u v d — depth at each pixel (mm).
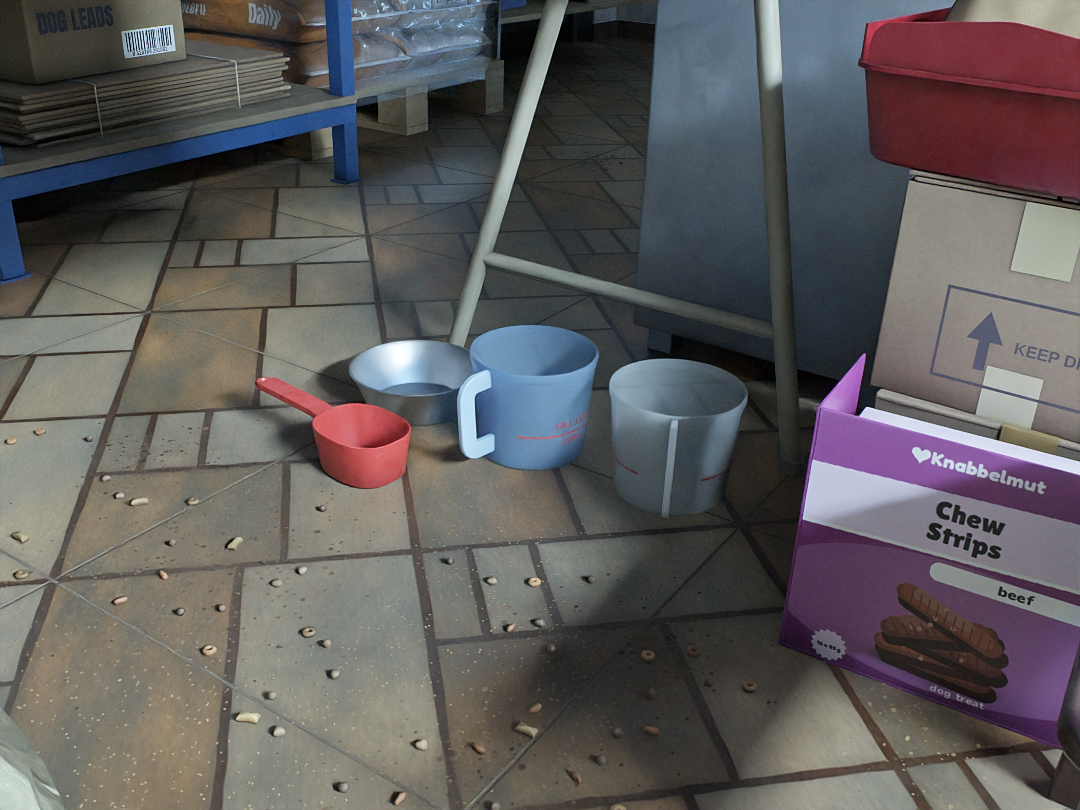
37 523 1149
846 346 1415
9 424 1345
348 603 1042
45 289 1763
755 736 898
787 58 1322
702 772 860
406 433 1256
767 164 1165
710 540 1159
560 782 846
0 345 1558
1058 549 831
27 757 382
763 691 947
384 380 1463
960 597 890
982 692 912
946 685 928
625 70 3861
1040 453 935
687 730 901
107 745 867
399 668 960
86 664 952
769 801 835
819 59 1301
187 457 1285
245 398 1430
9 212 1756
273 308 1718
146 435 1330
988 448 940
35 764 381
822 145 1337
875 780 858
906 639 931
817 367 1450
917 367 999
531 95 1308
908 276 973
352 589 1062
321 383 1478
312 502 1203
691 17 1373
